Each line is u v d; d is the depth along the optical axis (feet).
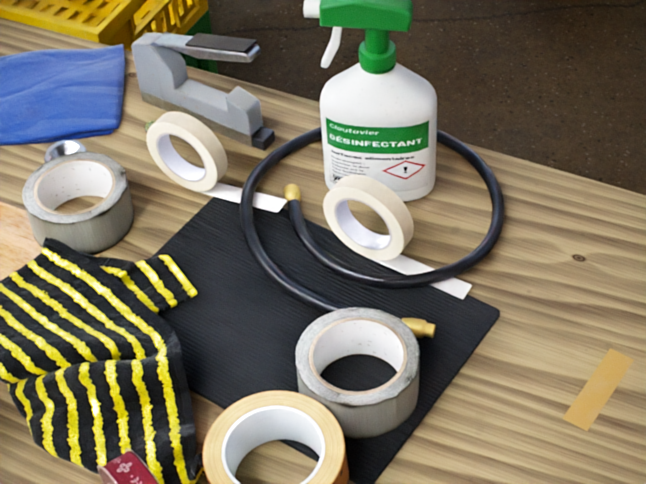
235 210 3.763
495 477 3.059
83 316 3.394
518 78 8.495
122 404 3.175
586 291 3.480
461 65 8.627
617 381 3.247
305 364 3.131
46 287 3.498
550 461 3.083
